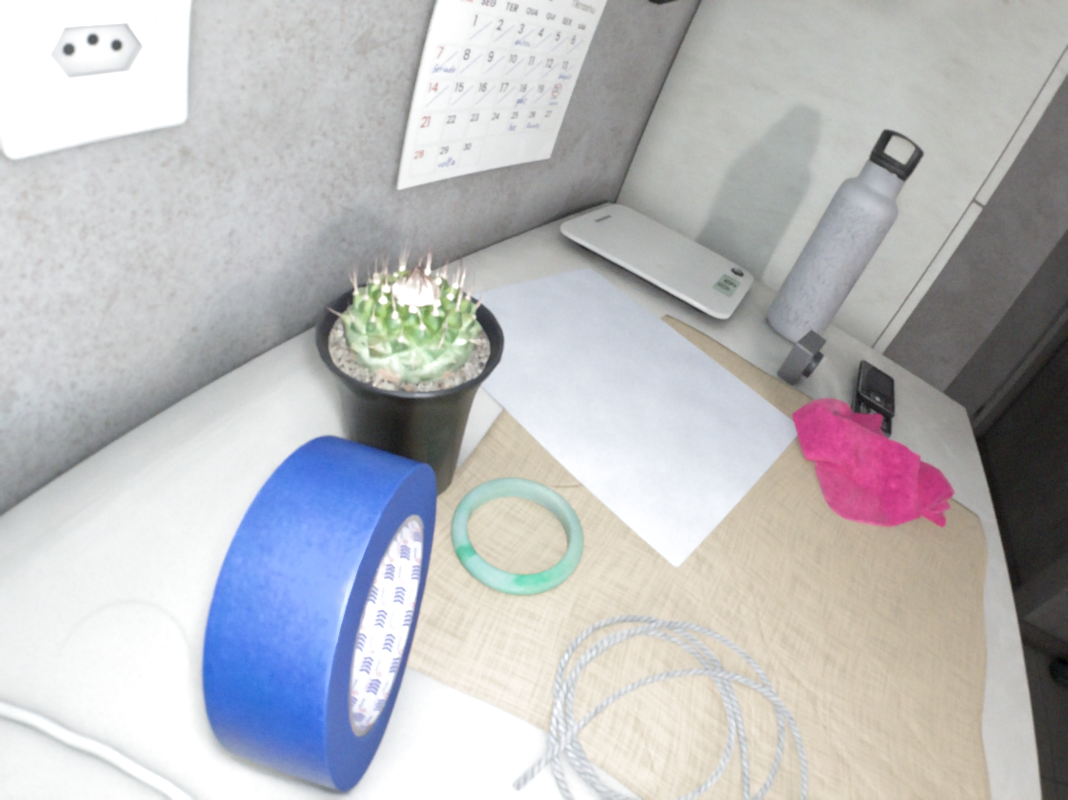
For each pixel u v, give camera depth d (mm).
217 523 182
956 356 1278
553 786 173
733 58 596
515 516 272
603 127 566
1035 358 2440
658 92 646
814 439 428
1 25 58
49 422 134
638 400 396
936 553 403
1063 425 2056
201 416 213
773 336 589
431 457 227
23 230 98
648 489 330
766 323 608
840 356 629
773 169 656
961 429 630
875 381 582
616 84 527
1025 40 469
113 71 103
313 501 113
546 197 543
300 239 257
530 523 273
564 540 274
